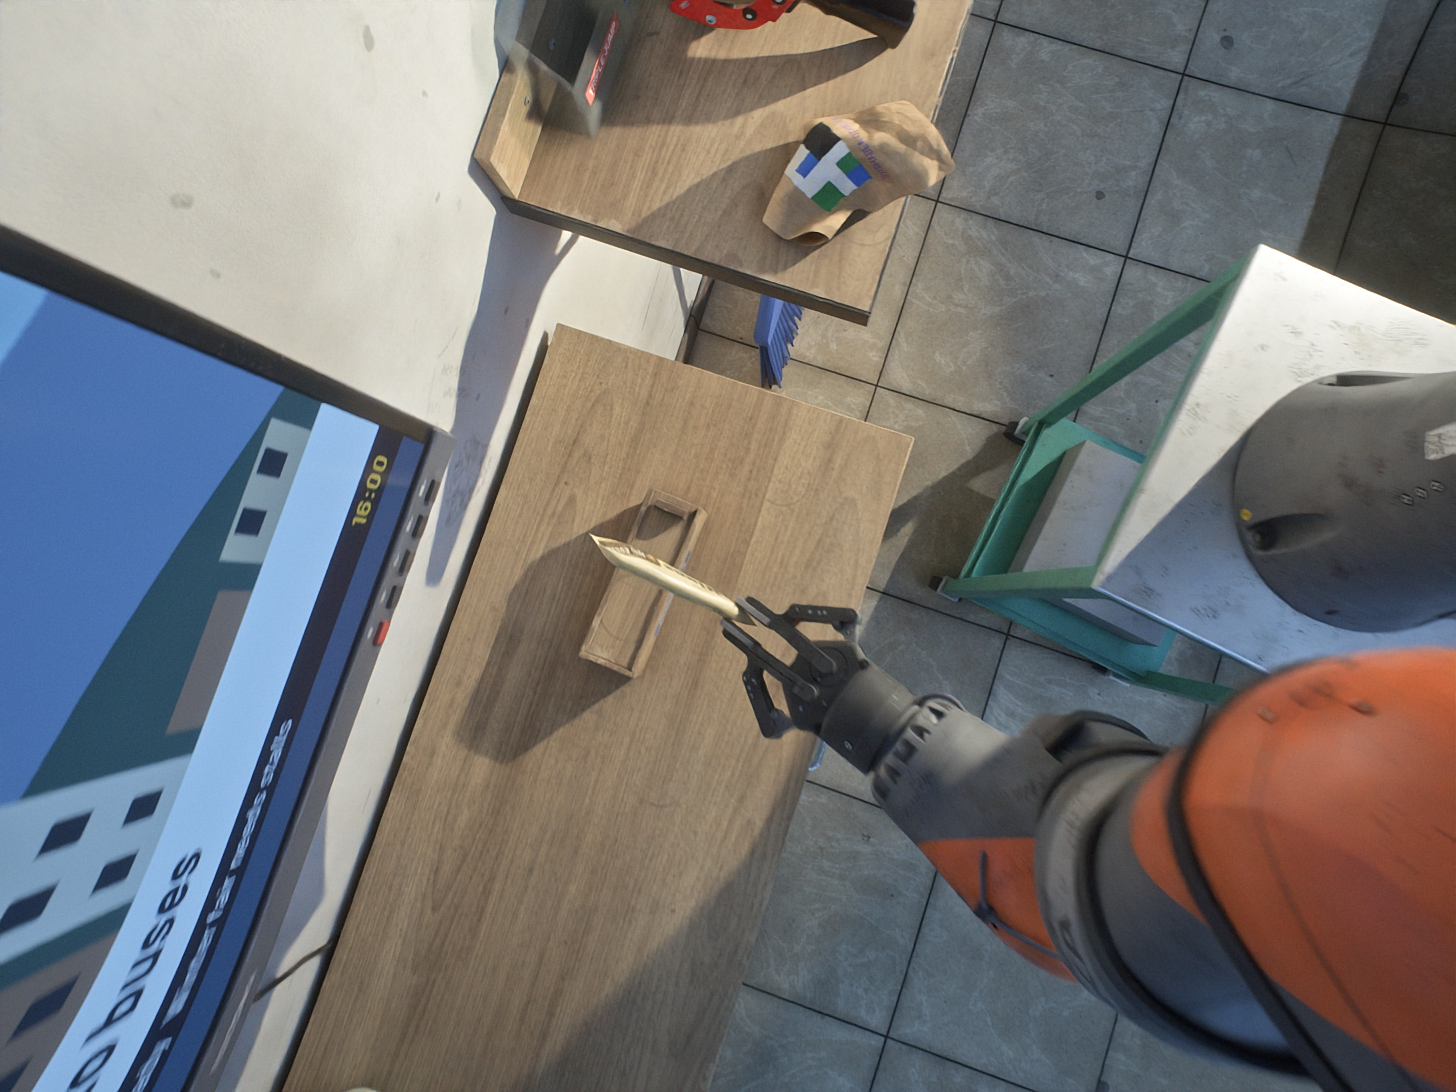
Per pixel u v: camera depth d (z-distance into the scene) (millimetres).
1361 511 683
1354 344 820
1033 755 620
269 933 522
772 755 946
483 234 792
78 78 399
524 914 944
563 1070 930
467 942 944
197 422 336
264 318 549
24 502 278
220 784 428
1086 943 413
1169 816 300
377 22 566
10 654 292
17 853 327
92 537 306
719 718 951
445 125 678
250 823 467
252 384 359
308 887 870
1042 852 465
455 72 669
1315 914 238
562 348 990
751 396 977
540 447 982
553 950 940
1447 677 244
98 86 407
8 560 280
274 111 504
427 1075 935
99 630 322
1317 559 742
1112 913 378
